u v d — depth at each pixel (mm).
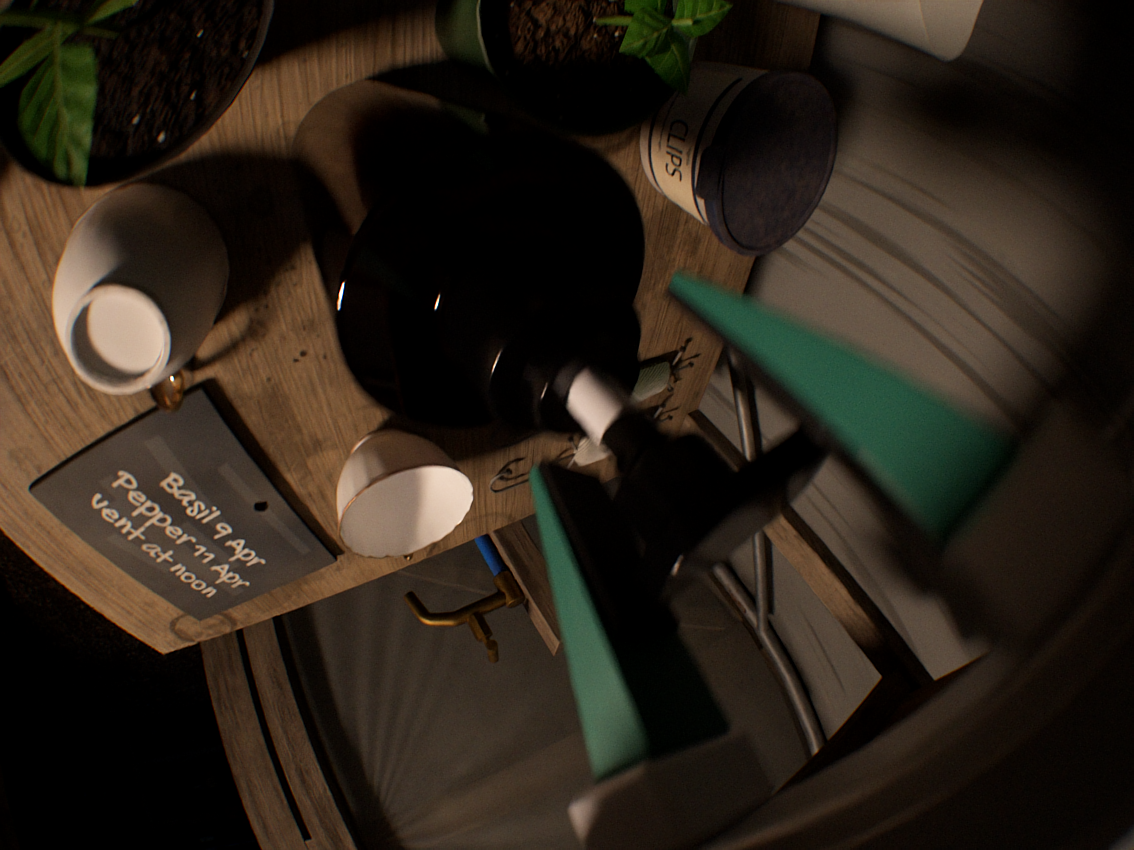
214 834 1319
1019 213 317
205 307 157
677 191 250
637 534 58
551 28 117
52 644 986
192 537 267
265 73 132
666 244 329
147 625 301
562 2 111
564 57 127
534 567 616
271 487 282
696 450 56
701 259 361
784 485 50
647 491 55
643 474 56
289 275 206
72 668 1129
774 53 237
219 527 277
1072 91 160
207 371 211
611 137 242
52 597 911
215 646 748
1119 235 189
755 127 193
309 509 326
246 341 215
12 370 127
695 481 53
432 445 297
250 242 183
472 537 479
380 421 308
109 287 109
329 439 293
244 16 72
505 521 491
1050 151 237
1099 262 232
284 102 147
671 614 61
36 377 141
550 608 577
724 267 383
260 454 268
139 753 1481
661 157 241
